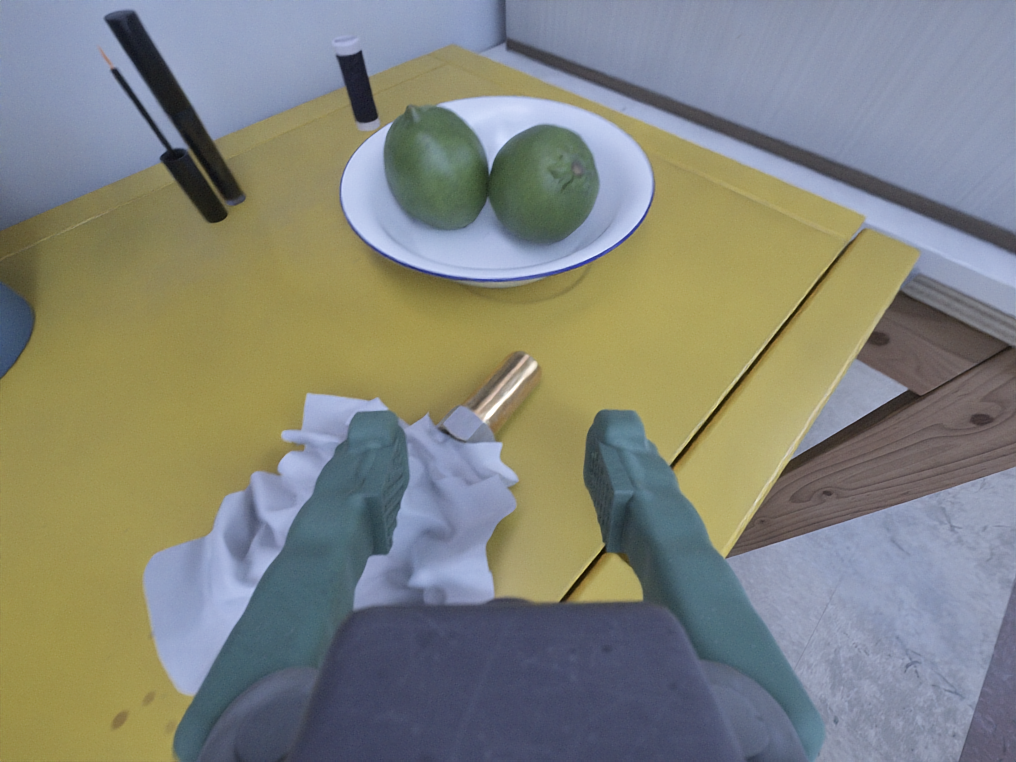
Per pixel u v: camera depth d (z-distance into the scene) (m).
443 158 0.215
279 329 0.229
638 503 0.105
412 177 0.220
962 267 0.277
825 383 0.210
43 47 0.257
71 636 0.151
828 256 0.253
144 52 0.213
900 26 0.253
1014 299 0.268
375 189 0.246
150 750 0.133
